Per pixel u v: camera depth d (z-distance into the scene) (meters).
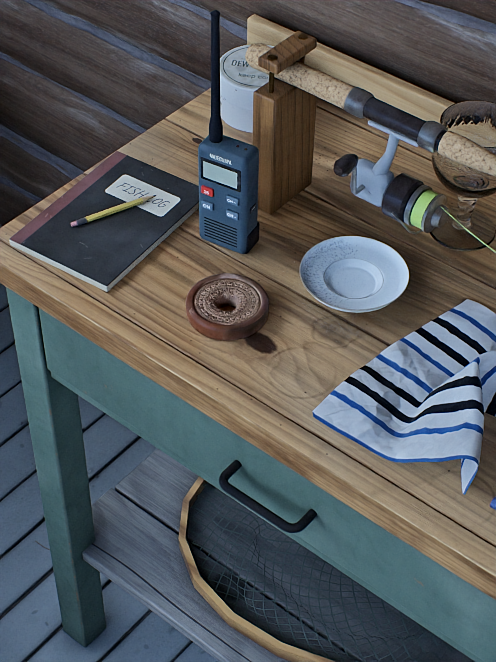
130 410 1.412
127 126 2.019
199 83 1.836
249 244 1.402
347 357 1.299
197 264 1.397
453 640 1.240
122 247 1.401
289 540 1.813
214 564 1.781
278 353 1.301
